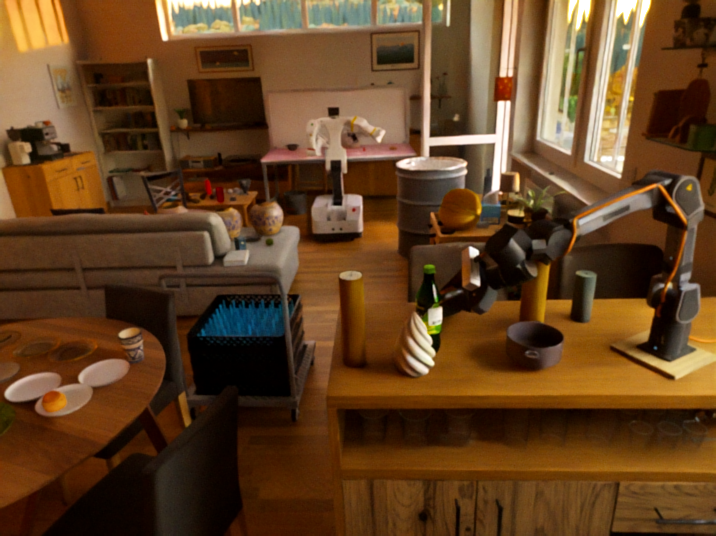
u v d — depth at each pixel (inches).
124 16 259.48
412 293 84.58
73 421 61.56
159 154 282.99
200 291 146.47
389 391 44.17
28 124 220.98
